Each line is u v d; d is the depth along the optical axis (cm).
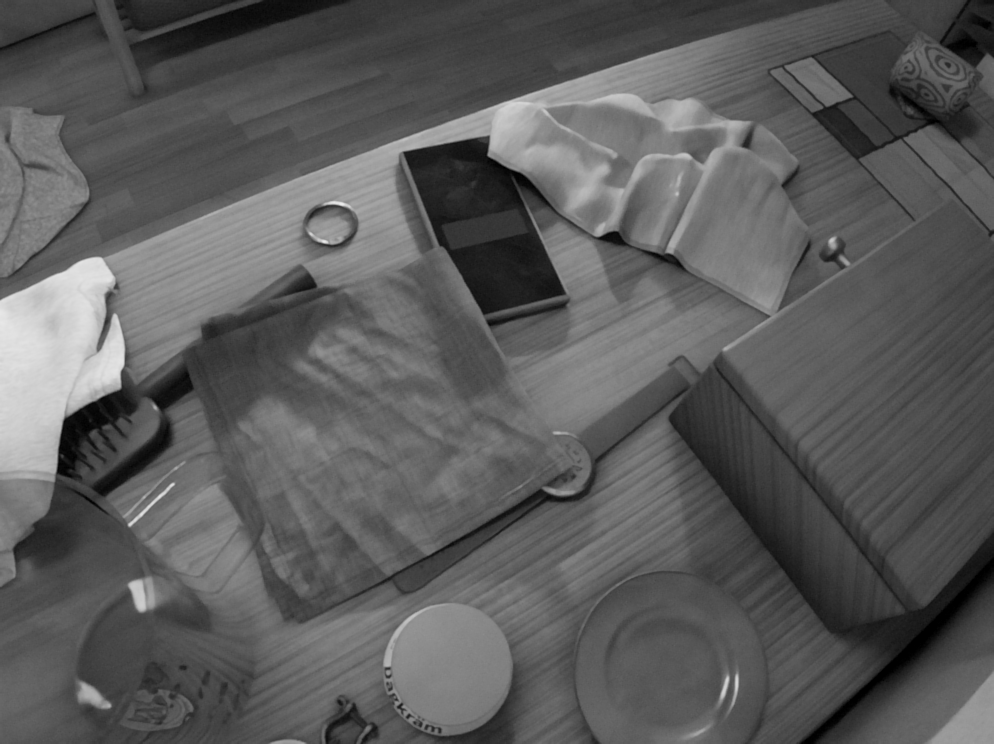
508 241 47.9
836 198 54.8
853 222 53.8
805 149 57.0
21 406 36.4
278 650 35.7
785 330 37.1
